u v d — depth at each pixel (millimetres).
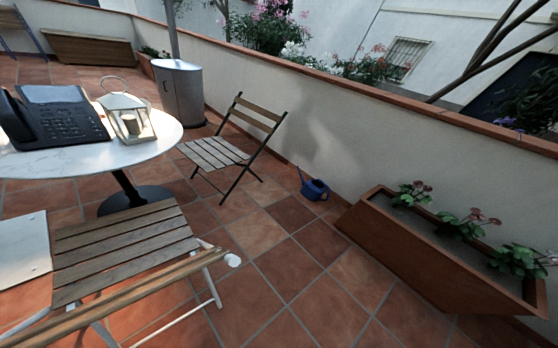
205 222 1195
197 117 2122
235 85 1978
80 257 559
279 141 1821
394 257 1075
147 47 3240
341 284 1030
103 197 1213
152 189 1312
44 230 978
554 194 723
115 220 672
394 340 866
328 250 1186
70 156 589
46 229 983
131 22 3588
